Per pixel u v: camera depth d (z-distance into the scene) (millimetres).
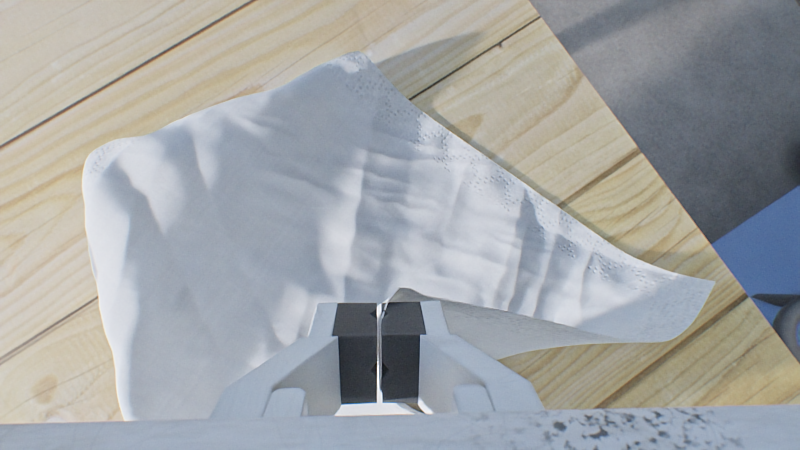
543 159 209
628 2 1043
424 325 90
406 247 200
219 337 188
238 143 183
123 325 175
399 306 97
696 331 203
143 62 205
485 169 206
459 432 50
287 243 197
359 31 212
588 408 196
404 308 96
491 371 73
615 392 198
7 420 184
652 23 1039
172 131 182
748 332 204
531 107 212
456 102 210
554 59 215
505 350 155
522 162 208
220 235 187
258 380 70
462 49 214
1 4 205
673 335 160
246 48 209
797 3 1064
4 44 203
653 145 1003
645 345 201
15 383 186
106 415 186
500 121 210
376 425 51
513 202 205
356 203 201
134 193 176
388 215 201
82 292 192
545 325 127
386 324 90
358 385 90
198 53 207
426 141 206
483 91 212
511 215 204
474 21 216
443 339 84
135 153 179
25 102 200
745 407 55
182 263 182
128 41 206
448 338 84
